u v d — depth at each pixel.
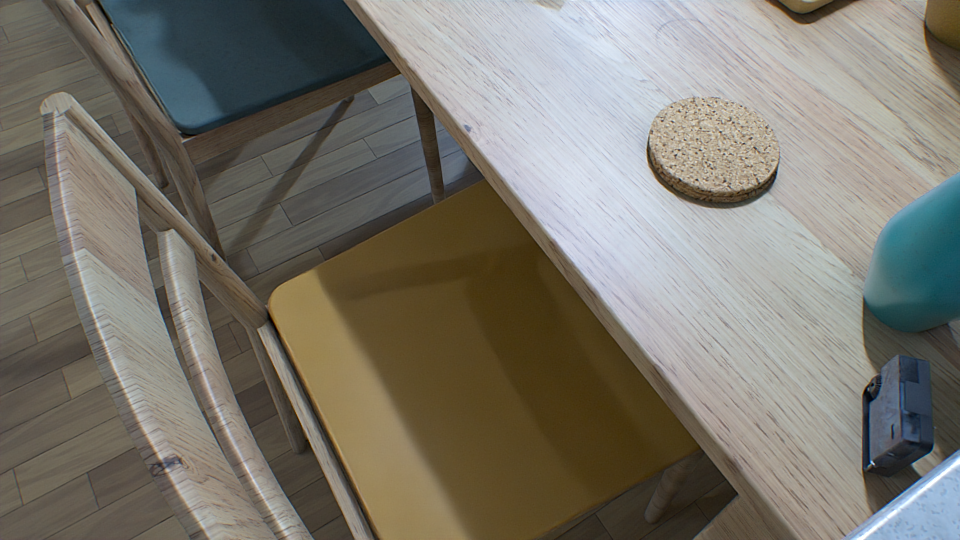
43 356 1.281
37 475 1.169
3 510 1.140
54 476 1.168
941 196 0.412
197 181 1.038
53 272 1.374
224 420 0.551
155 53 1.037
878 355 0.474
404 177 1.505
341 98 1.084
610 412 0.751
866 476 0.431
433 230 0.874
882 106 0.595
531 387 0.766
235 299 0.766
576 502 0.702
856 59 0.625
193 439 0.438
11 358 1.279
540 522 0.692
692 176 0.539
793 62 0.623
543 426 0.743
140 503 1.146
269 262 1.390
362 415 0.748
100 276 0.455
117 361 0.413
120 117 1.589
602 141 0.573
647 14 0.655
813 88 0.606
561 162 0.561
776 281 0.504
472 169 1.518
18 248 1.403
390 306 0.818
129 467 1.176
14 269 1.377
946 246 0.409
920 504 0.265
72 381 1.256
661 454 0.728
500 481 0.712
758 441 0.442
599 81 0.609
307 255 1.399
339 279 0.836
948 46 0.634
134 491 1.156
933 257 0.417
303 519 1.134
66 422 1.217
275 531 0.508
